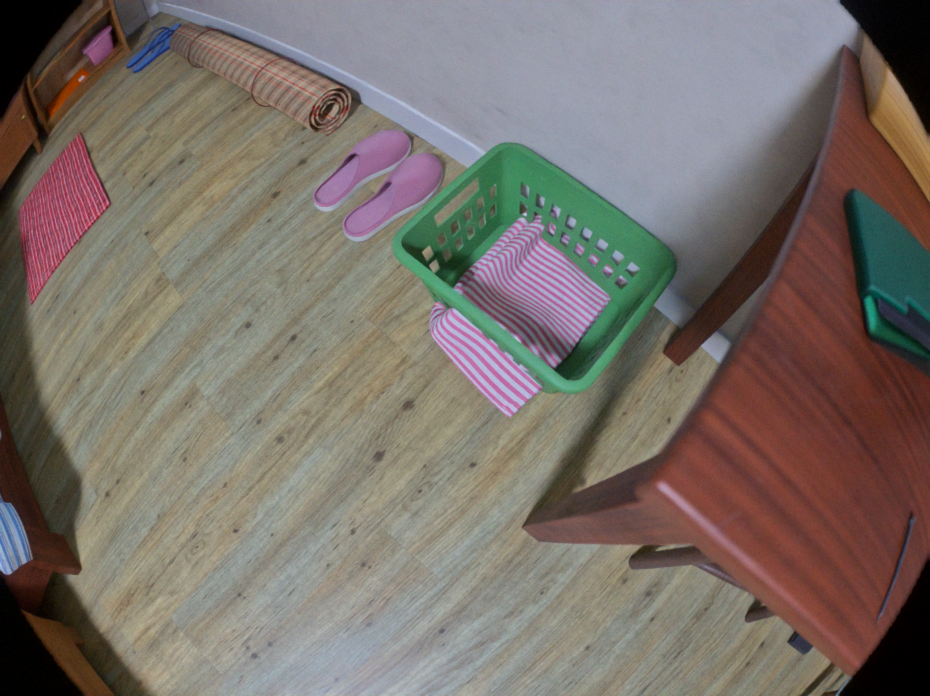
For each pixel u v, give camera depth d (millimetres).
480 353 900
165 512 843
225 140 1155
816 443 139
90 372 943
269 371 941
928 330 142
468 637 774
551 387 833
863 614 110
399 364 942
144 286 1013
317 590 803
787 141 476
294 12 1014
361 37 949
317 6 936
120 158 1174
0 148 900
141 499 849
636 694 715
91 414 909
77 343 969
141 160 1159
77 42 1188
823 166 183
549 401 915
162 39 1408
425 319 971
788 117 446
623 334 740
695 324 795
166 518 839
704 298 848
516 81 774
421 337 959
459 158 1083
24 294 1031
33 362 954
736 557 129
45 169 1224
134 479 863
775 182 543
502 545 831
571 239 933
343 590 804
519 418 906
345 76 1118
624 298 938
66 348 965
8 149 990
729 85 485
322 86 1025
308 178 1094
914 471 129
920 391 142
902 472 130
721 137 564
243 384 932
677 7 442
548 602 793
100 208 1095
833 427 140
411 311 977
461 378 932
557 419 904
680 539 245
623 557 816
